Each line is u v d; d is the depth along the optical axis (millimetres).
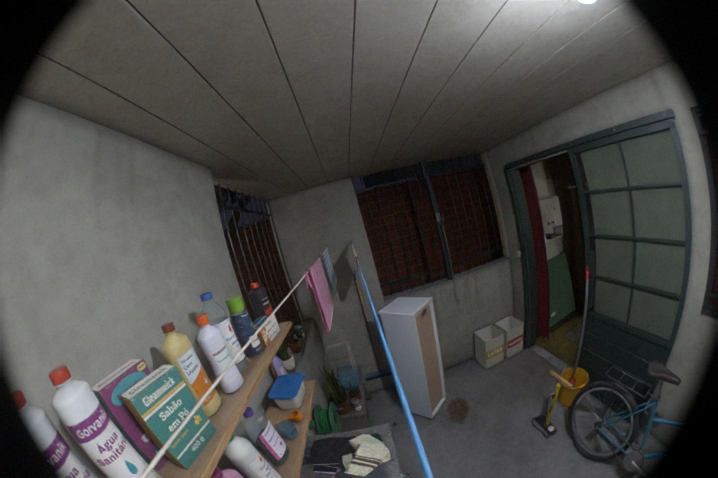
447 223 3828
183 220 679
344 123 943
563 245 2232
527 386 1496
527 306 1966
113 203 352
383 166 2012
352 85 643
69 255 202
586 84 520
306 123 845
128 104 289
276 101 617
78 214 233
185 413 248
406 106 881
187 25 195
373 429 942
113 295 317
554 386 1293
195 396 325
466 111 1002
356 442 811
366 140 1238
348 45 433
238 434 555
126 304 352
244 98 536
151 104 348
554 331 2011
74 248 218
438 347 1742
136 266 418
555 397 929
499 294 2261
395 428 1660
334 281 1805
